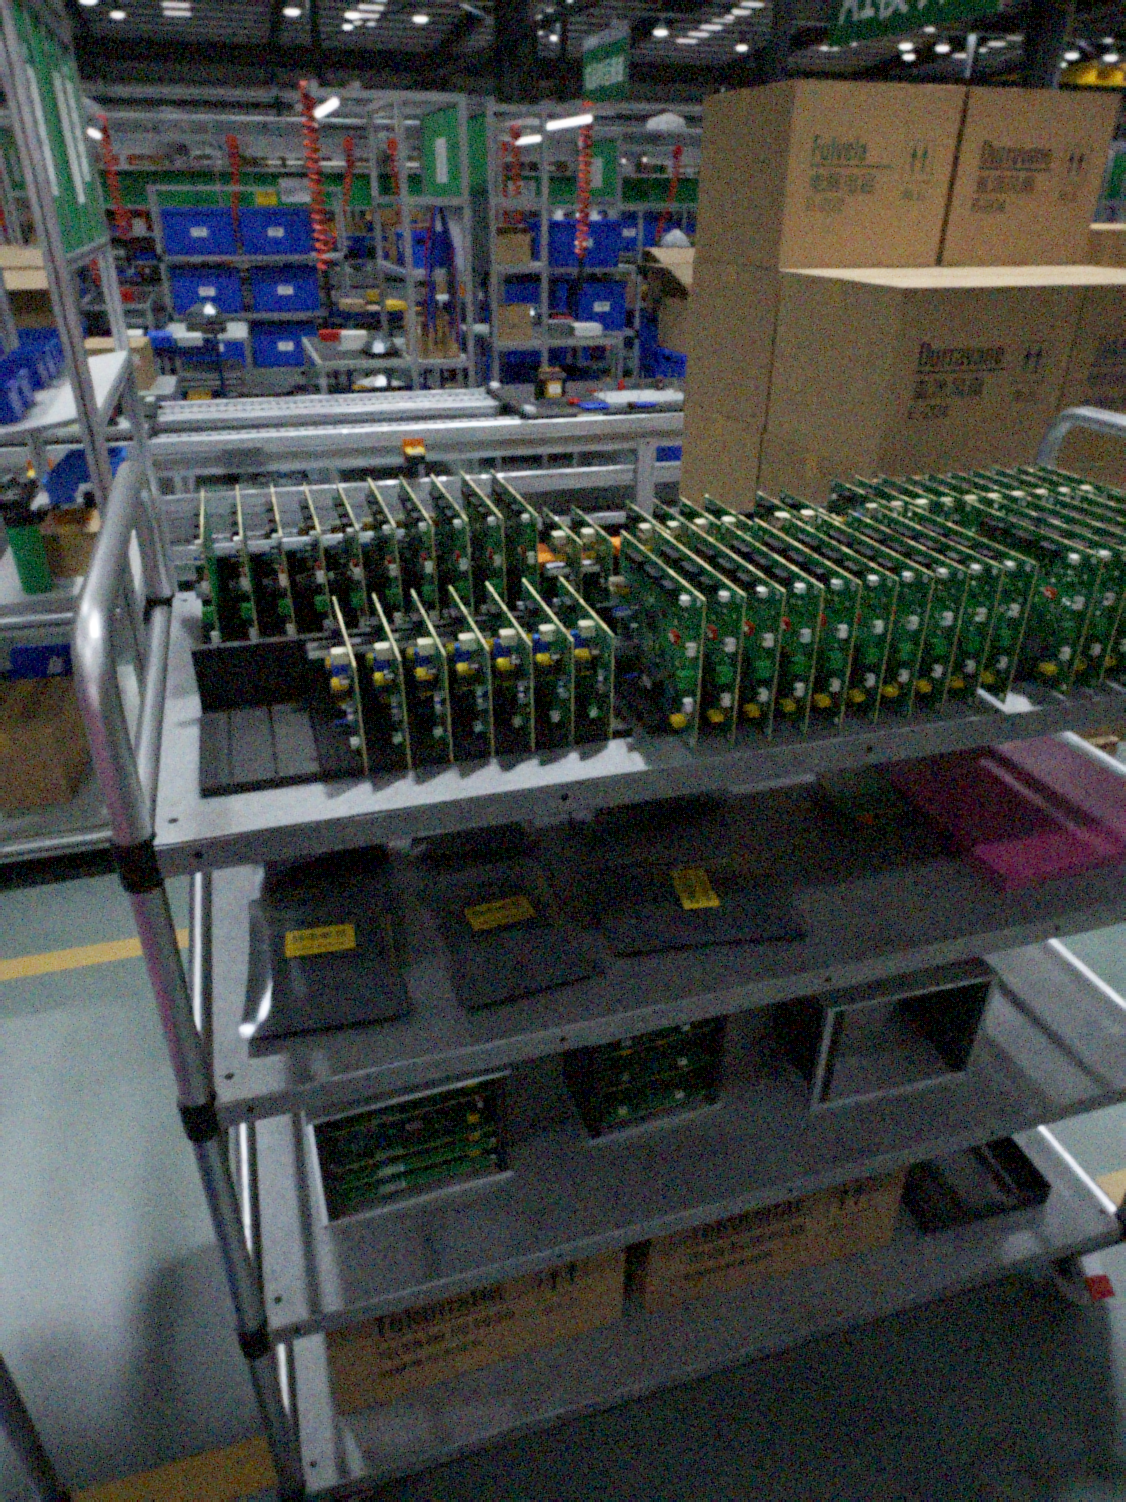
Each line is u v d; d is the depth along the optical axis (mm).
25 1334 1571
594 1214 1181
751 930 1079
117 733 707
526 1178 1223
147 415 4167
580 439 4303
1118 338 2407
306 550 1099
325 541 4182
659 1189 1211
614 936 1073
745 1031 1441
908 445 2372
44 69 2188
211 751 859
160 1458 1419
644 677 943
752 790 1370
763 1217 1392
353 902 1108
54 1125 1922
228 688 926
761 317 2778
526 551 1075
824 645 916
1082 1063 1393
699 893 1116
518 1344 1361
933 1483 1400
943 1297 1637
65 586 2366
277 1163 1239
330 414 4500
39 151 1877
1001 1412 1483
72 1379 1512
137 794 736
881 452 2358
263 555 1103
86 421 2111
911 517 1055
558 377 4452
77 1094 1988
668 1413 1477
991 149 2675
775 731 922
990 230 2782
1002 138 2671
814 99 2486
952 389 2335
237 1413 1472
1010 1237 1534
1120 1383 1520
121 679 3346
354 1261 1126
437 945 1059
